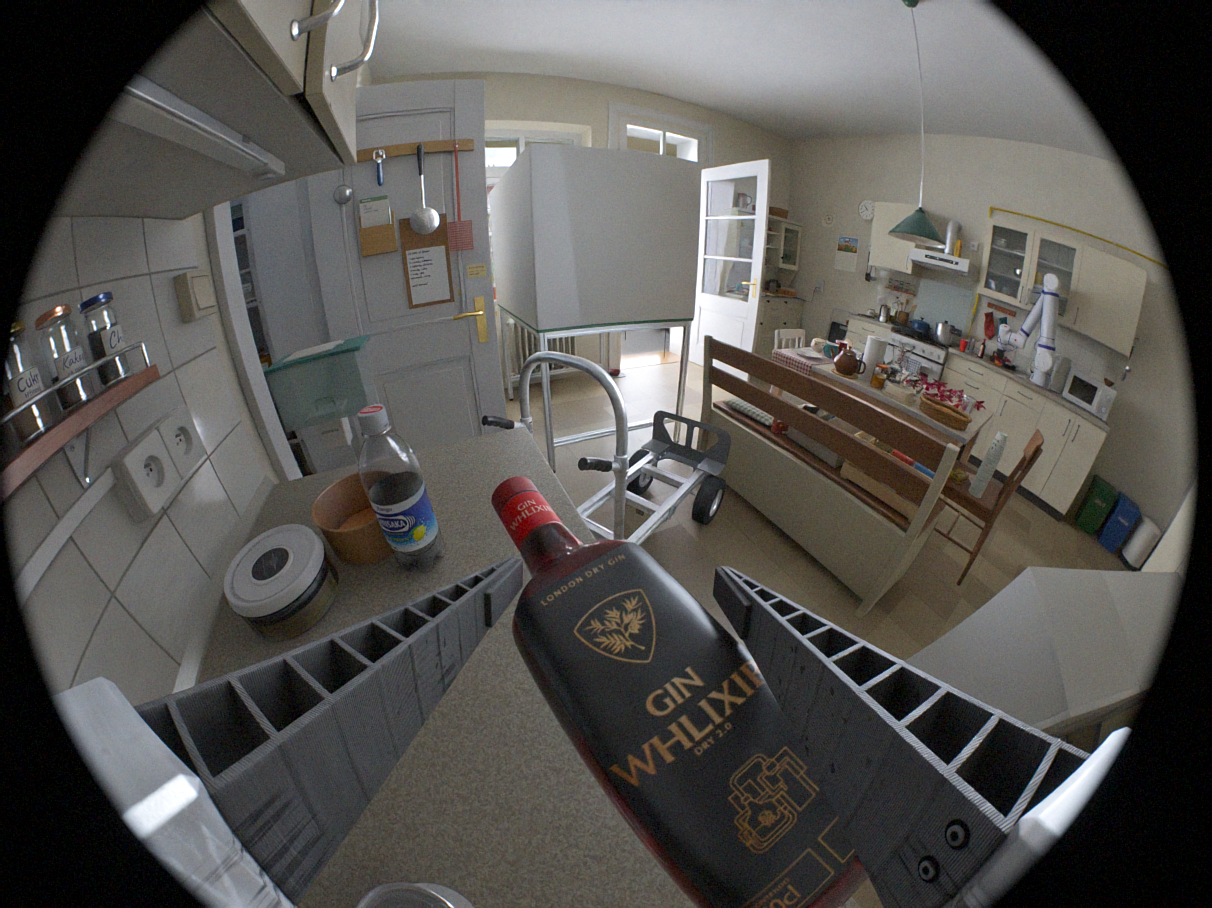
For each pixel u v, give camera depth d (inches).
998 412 74.27
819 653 1.99
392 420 55.01
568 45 66.29
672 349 181.57
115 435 7.39
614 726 2.83
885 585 43.97
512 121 91.43
